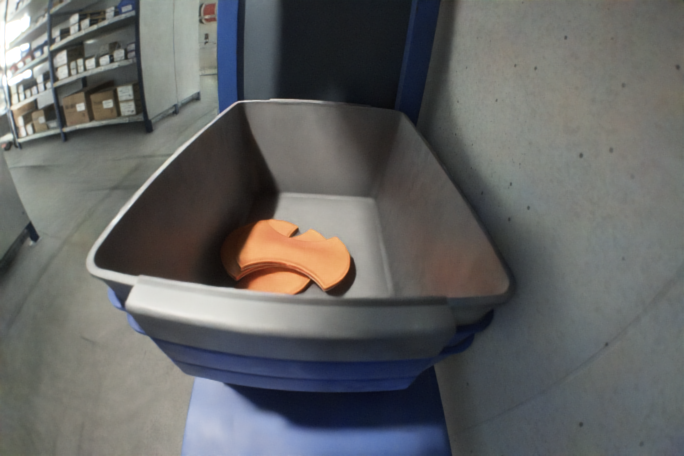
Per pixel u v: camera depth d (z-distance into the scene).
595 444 0.082
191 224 0.257
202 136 0.280
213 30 2.655
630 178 0.109
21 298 0.354
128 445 0.248
